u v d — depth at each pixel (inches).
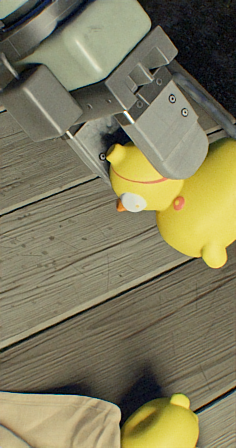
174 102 17.18
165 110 17.04
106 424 24.70
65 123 16.45
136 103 16.52
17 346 28.20
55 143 35.24
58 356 28.16
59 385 27.39
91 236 32.00
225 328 29.90
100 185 33.91
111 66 15.70
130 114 16.42
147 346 28.93
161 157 16.96
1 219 31.94
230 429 27.09
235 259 32.22
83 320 29.32
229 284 31.33
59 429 25.89
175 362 28.63
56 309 29.47
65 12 15.71
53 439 25.79
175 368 28.46
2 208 32.36
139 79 16.46
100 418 25.02
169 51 16.58
